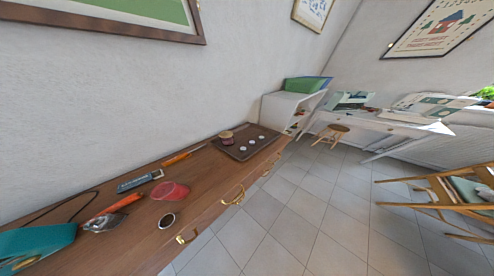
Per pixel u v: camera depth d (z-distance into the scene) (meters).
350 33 0.966
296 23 0.534
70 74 0.217
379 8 0.810
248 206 0.946
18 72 0.184
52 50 0.191
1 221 0.282
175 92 0.366
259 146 0.555
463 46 0.727
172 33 0.262
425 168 1.284
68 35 0.192
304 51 0.745
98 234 0.267
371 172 1.241
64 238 0.244
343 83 1.229
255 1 0.354
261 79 0.626
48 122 0.235
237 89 0.548
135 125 0.348
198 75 0.380
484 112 0.822
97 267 0.223
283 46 0.575
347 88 1.238
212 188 0.368
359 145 1.592
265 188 1.087
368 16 0.859
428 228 0.807
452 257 0.684
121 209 0.315
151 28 0.237
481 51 0.705
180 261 0.679
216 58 0.385
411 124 0.893
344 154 1.502
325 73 1.265
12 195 0.267
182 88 0.372
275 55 0.578
